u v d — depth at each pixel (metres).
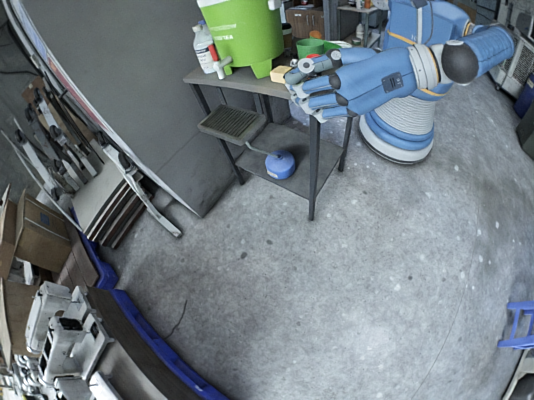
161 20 0.457
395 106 0.978
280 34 0.432
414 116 0.926
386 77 0.255
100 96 0.458
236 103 1.029
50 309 0.498
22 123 1.460
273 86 0.486
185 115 0.806
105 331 0.636
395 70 0.241
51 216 1.163
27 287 0.711
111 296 0.959
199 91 0.709
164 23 0.474
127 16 0.353
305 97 0.362
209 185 1.184
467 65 0.157
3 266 0.544
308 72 0.294
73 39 0.262
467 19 0.295
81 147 1.190
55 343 0.378
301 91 0.331
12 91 0.996
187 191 1.050
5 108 1.007
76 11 0.202
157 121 0.706
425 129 0.970
